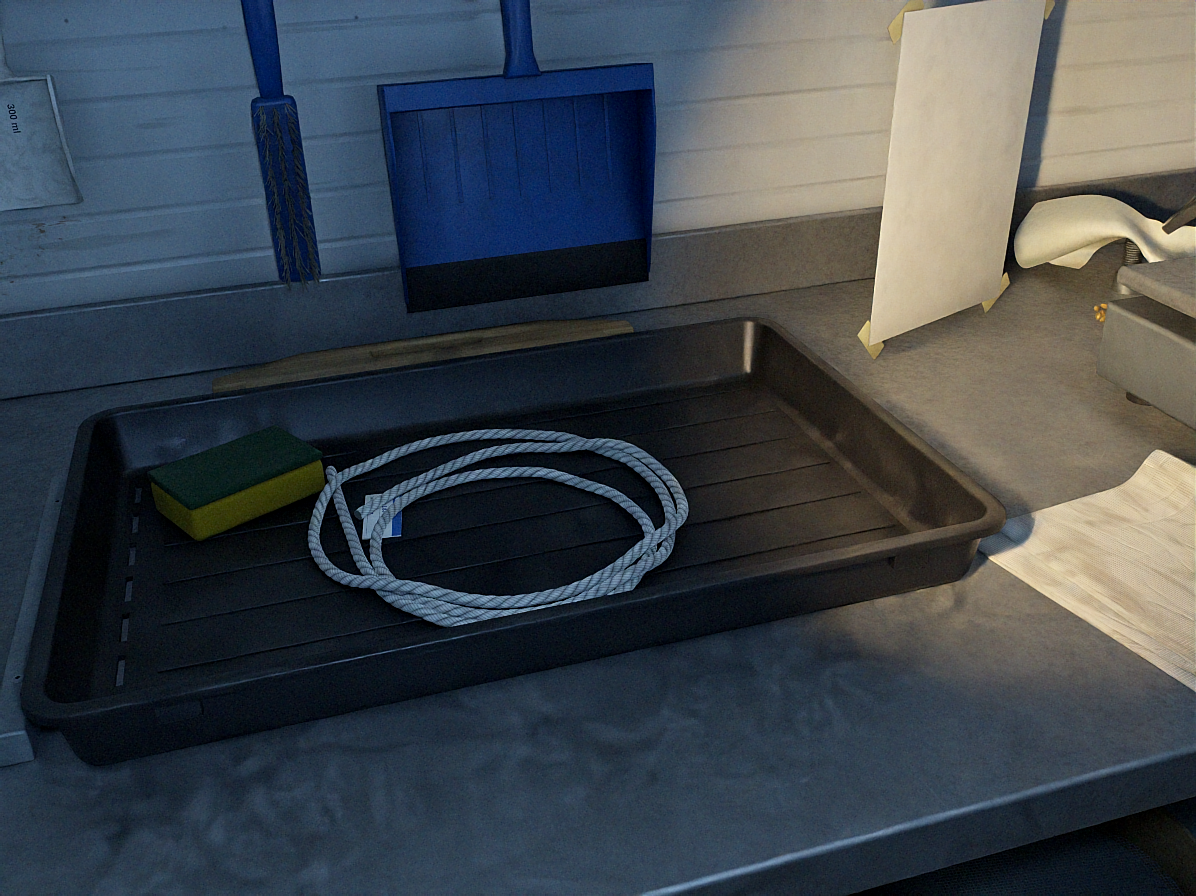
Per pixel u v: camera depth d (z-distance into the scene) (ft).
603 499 2.887
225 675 2.052
